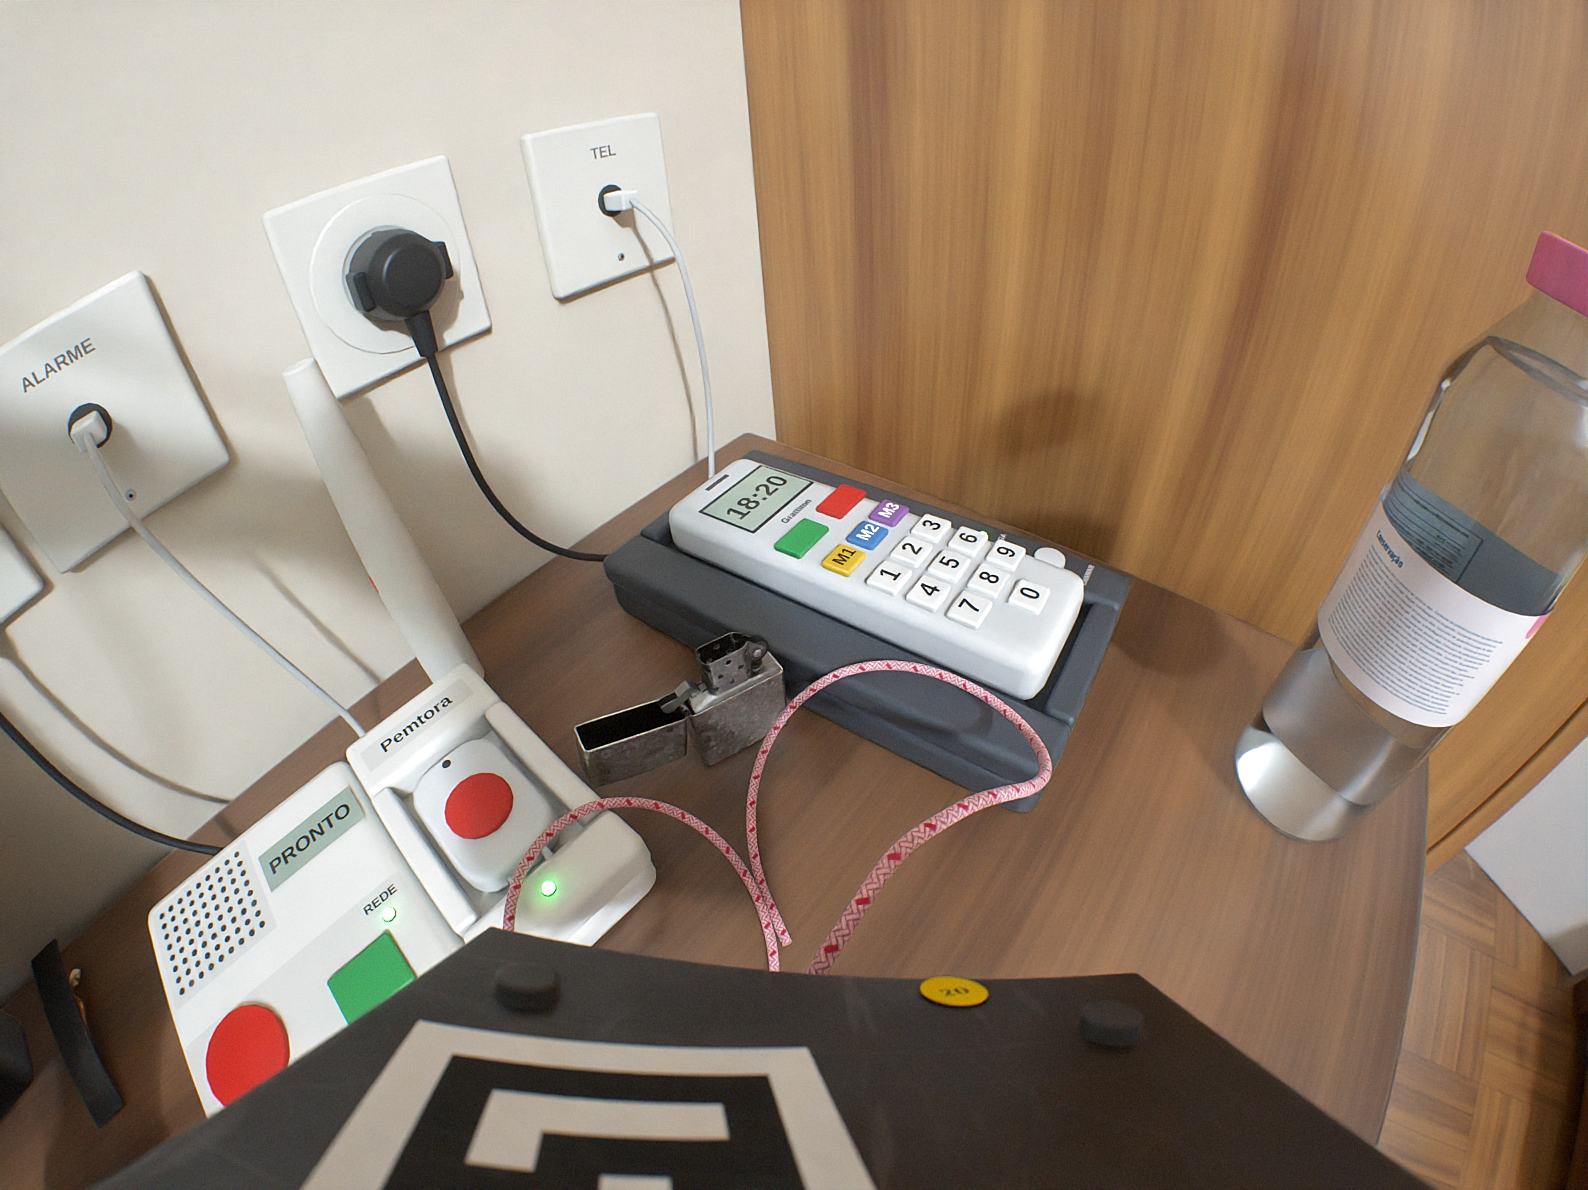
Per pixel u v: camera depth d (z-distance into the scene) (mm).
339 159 186
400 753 210
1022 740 202
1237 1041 147
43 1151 95
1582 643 182
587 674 281
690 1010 52
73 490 147
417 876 175
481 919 165
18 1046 85
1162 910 184
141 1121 121
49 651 156
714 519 277
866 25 259
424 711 224
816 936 191
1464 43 113
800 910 198
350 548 259
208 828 217
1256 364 246
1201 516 307
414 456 269
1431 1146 483
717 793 233
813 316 398
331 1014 139
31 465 131
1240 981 161
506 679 280
